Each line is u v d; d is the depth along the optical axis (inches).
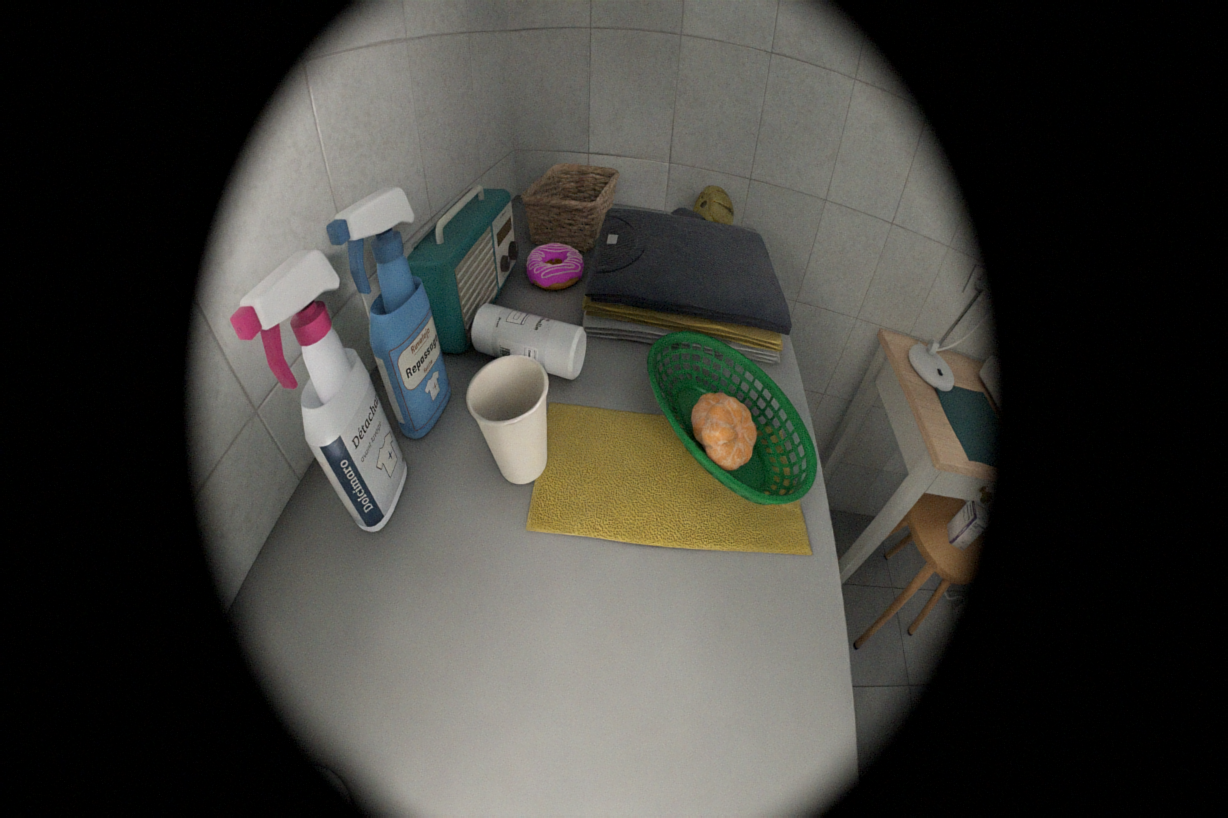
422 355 15.19
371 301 18.79
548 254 25.66
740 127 28.58
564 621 12.12
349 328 17.35
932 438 25.29
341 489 11.77
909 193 26.83
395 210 12.31
